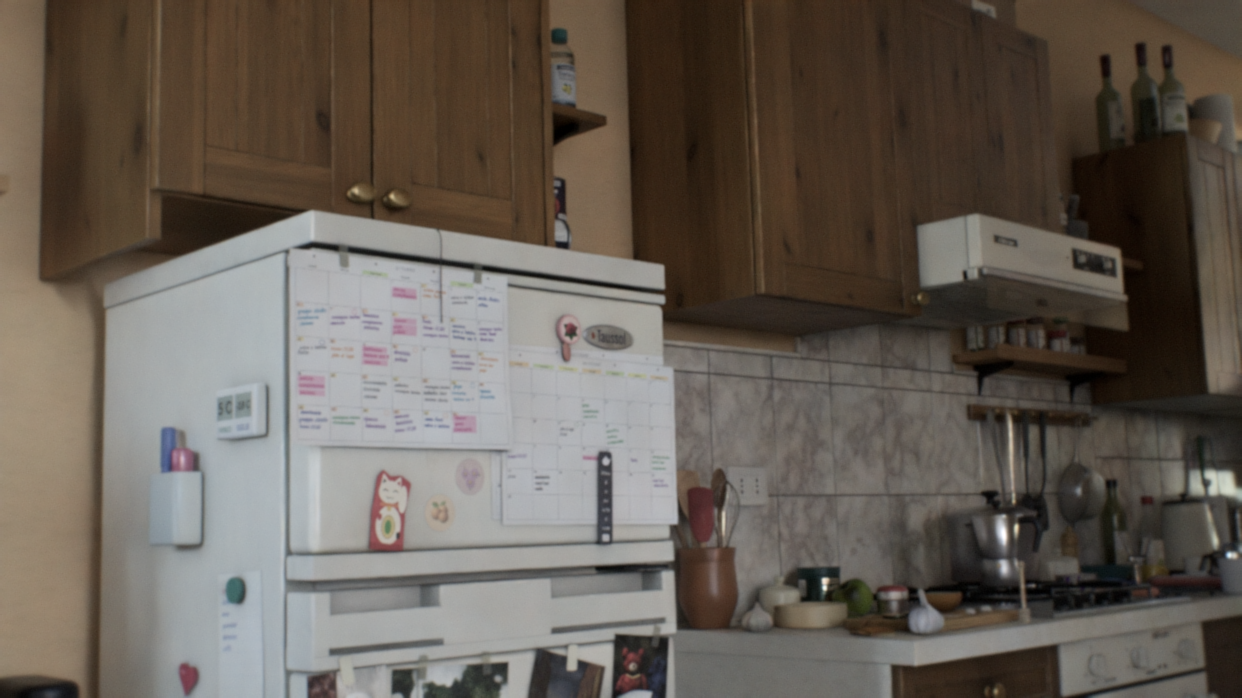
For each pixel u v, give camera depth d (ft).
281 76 5.859
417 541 5.052
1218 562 10.414
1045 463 11.880
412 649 4.980
